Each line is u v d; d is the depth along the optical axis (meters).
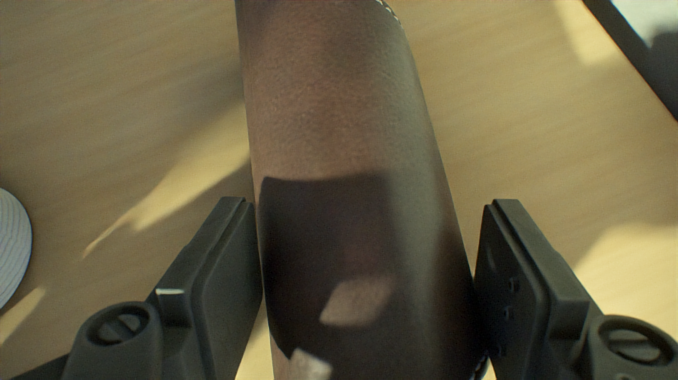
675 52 0.166
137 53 0.192
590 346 0.061
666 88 0.176
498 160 0.155
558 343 0.069
